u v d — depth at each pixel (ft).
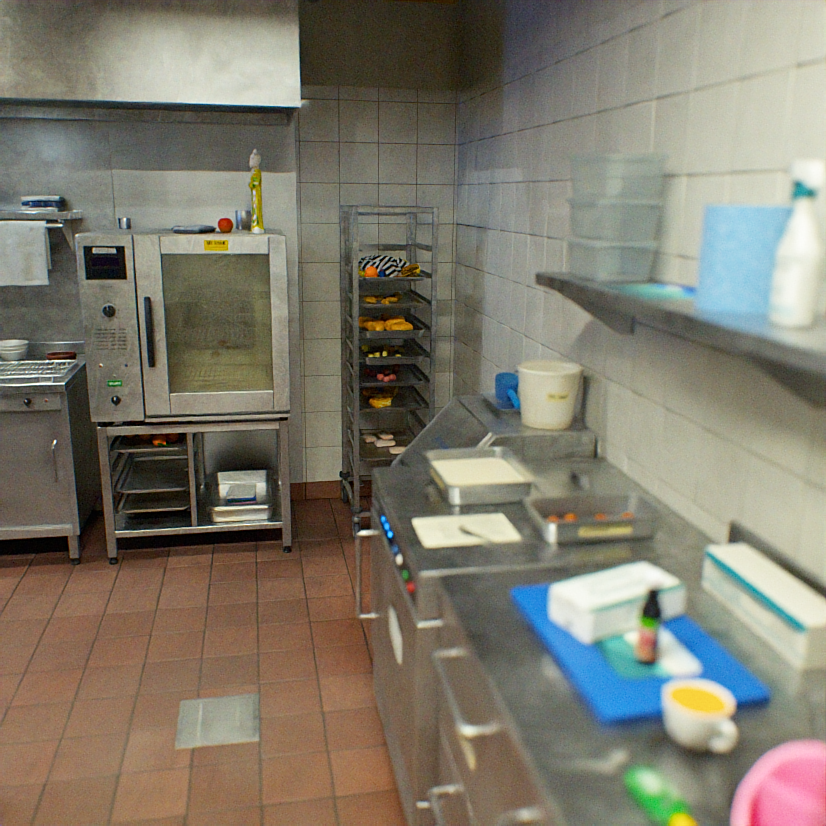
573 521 6.427
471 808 5.333
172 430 12.343
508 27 11.442
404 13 13.685
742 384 6.244
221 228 12.296
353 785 8.009
